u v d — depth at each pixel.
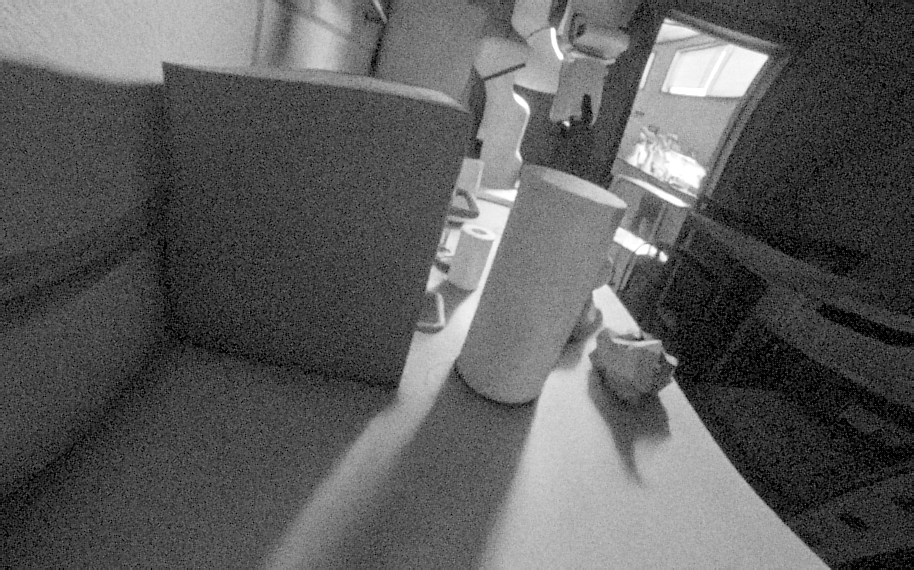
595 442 0.343
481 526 0.246
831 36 2.092
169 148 0.233
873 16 2.075
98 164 0.211
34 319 0.172
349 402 0.320
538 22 0.829
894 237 2.138
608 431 0.360
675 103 4.738
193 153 0.236
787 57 2.127
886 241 2.156
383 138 0.245
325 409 0.306
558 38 2.036
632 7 0.533
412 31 1.417
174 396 0.263
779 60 2.163
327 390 0.325
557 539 0.245
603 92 2.208
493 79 0.900
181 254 0.274
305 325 0.312
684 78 4.643
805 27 2.053
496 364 0.350
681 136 4.584
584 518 0.265
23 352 0.171
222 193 0.253
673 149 4.427
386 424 0.311
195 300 0.295
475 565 0.217
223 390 0.287
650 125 5.314
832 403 1.927
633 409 0.399
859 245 2.238
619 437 0.355
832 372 2.183
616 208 0.280
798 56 2.108
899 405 2.010
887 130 2.297
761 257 1.144
